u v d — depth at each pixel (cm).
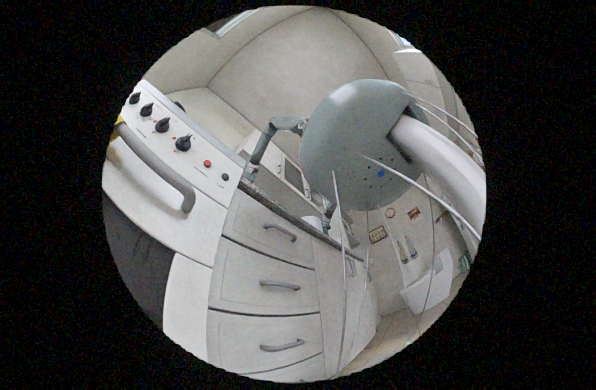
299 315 32.9
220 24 61.7
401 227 211.8
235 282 25.1
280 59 138.7
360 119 29.5
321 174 41.5
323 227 99.4
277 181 119.7
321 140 34.8
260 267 33.0
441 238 136.6
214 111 140.4
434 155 18.1
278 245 43.3
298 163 269.8
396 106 25.3
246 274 28.6
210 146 29.1
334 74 156.5
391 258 194.6
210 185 24.3
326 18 74.8
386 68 125.7
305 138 37.7
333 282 54.7
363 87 25.3
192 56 59.4
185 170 20.7
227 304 20.2
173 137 20.3
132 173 10.3
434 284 69.1
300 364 16.3
